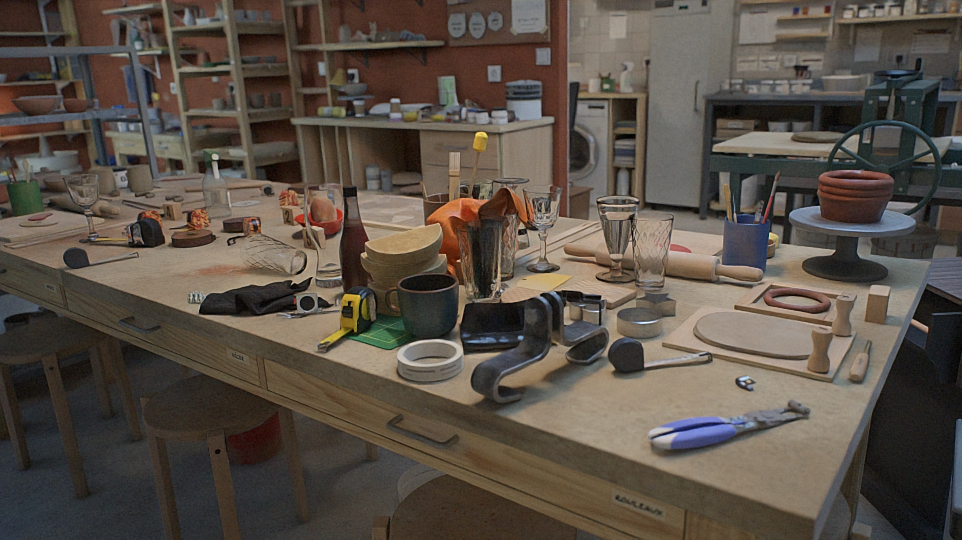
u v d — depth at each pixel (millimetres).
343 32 4091
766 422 824
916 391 1754
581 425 849
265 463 2219
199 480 2141
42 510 2023
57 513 2007
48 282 1777
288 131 4905
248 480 2132
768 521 696
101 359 2493
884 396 1885
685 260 1357
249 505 2011
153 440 1712
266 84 4911
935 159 2237
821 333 928
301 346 1116
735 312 1147
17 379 2596
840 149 2395
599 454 801
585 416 870
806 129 4718
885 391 1879
